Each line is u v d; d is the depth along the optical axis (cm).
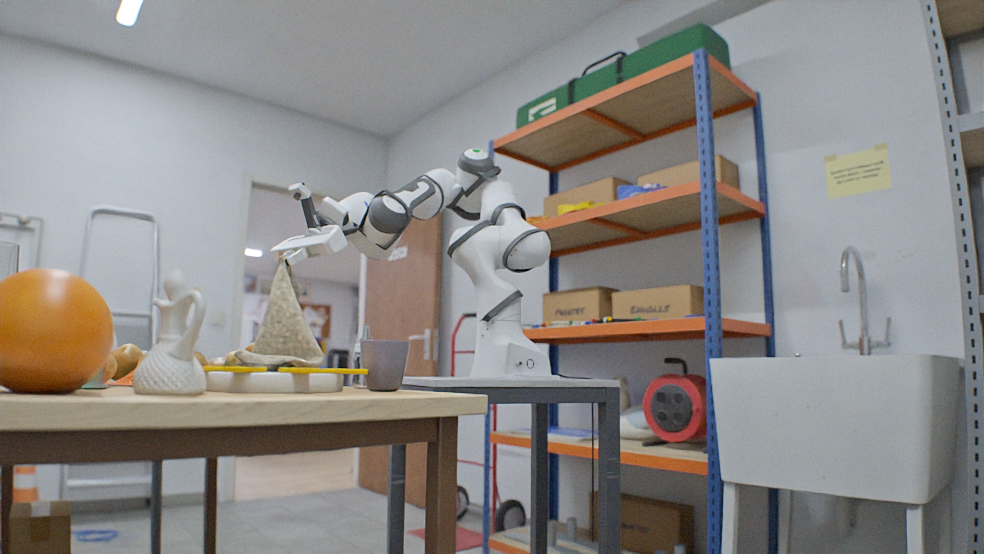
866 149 182.3
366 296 405.1
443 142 374.1
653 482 234.8
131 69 314.4
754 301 209.1
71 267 289.2
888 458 122.4
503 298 136.7
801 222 198.0
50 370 55.6
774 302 203.4
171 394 67.6
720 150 224.3
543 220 248.1
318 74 336.6
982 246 154.4
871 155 180.9
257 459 499.1
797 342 195.9
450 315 352.1
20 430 51.7
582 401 126.7
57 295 56.4
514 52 312.7
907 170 172.2
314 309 966.0
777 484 141.9
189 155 335.2
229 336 344.3
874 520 171.0
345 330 1002.9
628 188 207.5
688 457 179.8
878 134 179.5
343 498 355.7
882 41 179.1
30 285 55.4
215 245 342.5
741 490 206.2
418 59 320.7
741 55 219.6
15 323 53.2
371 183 419.3
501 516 266.6
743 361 150.1
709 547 167.3
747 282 211.8
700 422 189.0
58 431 54.0
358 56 317.1
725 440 153.2
